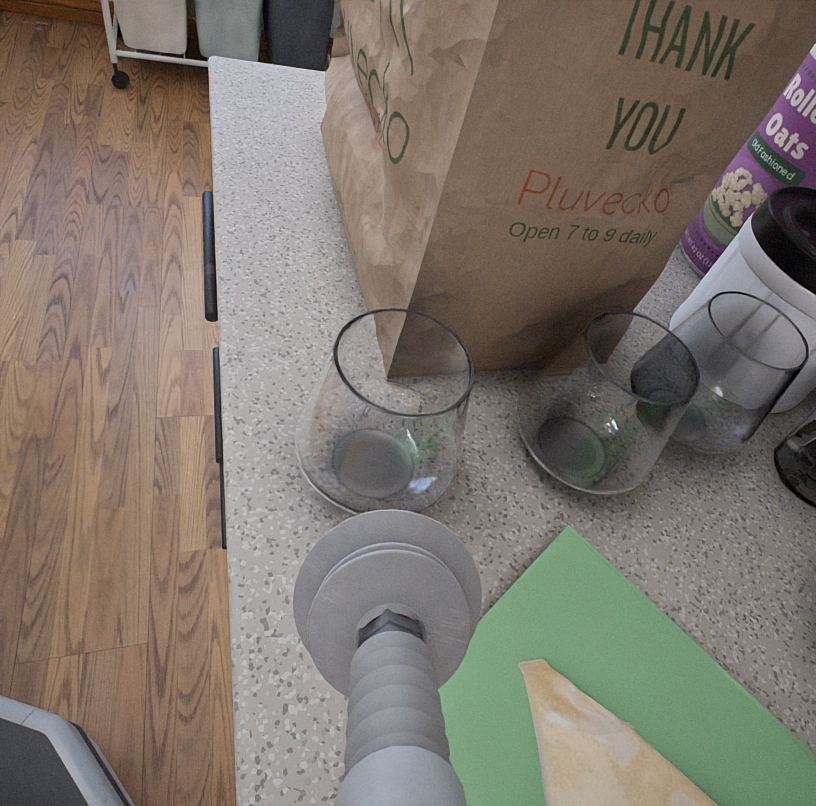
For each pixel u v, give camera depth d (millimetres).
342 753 265
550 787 265
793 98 475
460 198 301
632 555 366
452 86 276
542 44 254
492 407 411
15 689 993
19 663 1017
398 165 328
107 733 988
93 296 1529
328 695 277
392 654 104
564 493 381
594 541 365
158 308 1558
